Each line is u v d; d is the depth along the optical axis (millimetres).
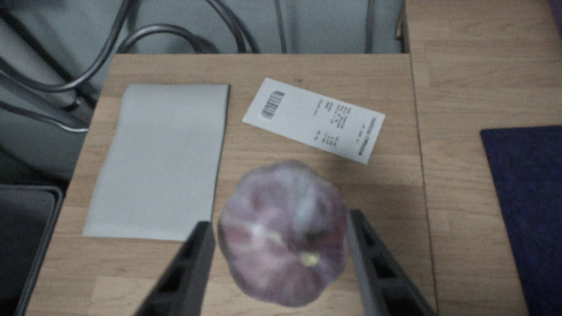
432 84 513
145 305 100
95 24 705
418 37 551
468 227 425
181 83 548
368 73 530
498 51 529
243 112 517
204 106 513
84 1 655
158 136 505
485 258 409
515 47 530
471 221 428
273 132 499
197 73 554
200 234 127
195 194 464
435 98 503
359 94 515
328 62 544
